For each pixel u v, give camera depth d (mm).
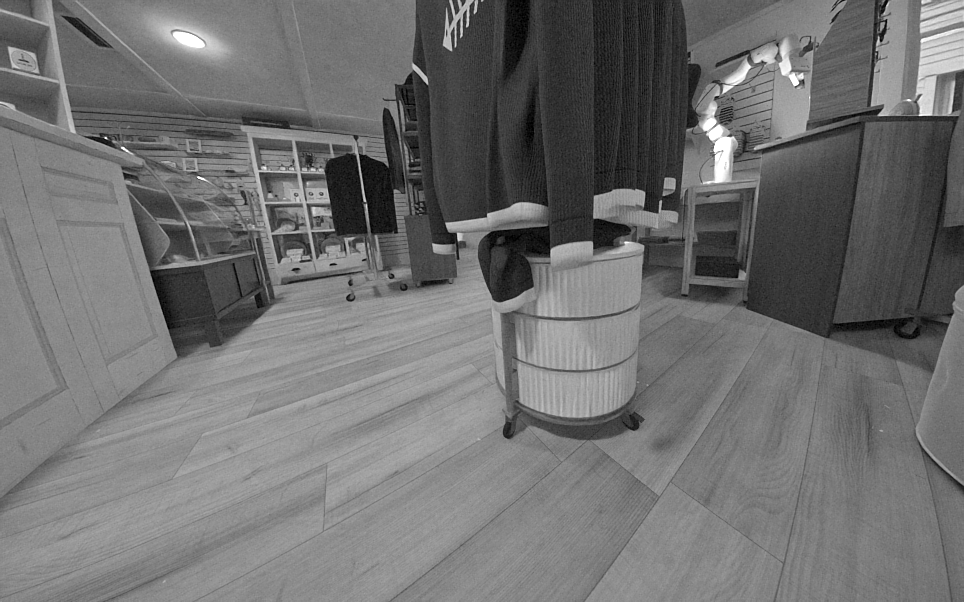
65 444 655
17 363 580
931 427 468
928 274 927
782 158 1126
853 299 960
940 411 452
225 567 396
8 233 604
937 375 491
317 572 393
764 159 1211
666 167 552
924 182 862
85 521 453
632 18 356
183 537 439
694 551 389
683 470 527
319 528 459
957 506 377
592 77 290
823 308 1001
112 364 866
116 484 541
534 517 463
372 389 892
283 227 3126
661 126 467
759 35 1808
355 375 988
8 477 505
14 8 752
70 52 1567
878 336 961
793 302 1120
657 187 482
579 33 271
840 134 902
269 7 1514
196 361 1167
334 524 466
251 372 1046
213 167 2849
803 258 1069
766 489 468
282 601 355
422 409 778
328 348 1242
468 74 472
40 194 699
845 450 521
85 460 604
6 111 573
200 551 417
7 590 323
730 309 1381
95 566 380
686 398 740
